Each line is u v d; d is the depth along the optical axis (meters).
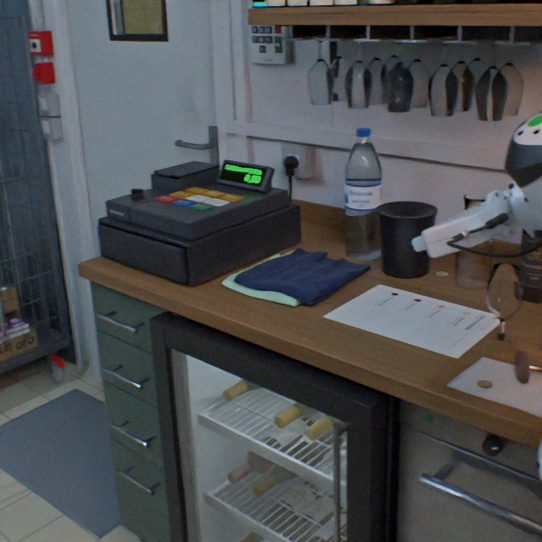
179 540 1.770
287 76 2.005
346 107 1.900
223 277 1.693
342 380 1.321
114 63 2.570
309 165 1.997
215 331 1.533
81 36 2.659
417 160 1.798
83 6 2.606
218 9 2.083
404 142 1.784
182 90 2.369
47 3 2.676
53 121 2.785
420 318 1.443
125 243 1.738
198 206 1.711
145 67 2.463
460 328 1.394
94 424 2.769
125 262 1.759
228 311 1.510
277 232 1.822
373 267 1.721
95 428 2.743
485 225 0.824
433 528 1.297
